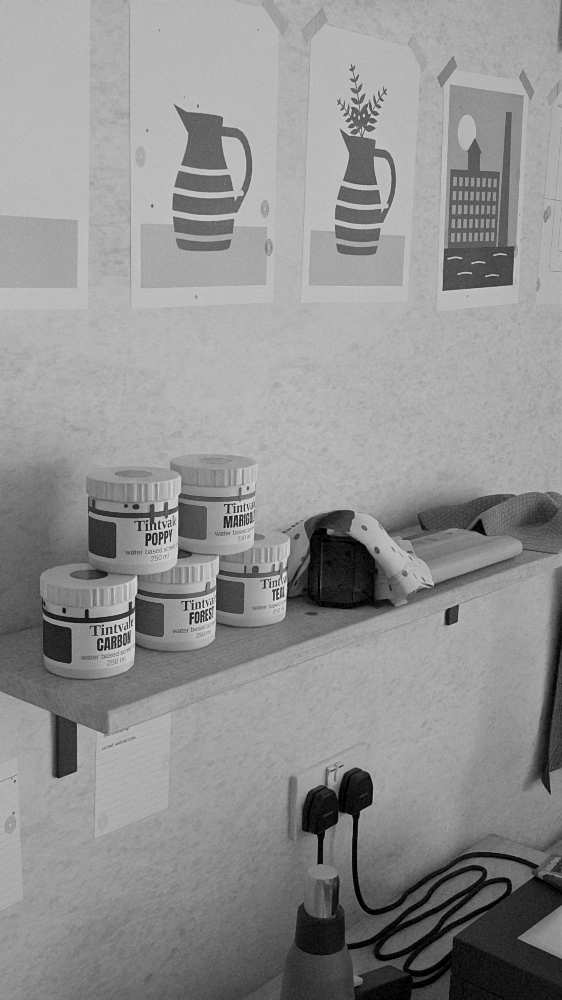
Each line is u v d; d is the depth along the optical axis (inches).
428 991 57.61
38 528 44.01
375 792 64.33
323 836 59.38
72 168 42.63
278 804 57.86
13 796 45.06
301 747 58.57
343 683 60.46
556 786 81.70
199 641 42.30
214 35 46.85
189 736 52.16
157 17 44.52
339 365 56.17
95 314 44.49
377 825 65.00
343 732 61.14
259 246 50.69
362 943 60.99
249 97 48.85
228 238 49.19
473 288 63.95
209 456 44.55
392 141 56.57
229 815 55.12
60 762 46.31
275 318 52.21
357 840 61.87
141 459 47.42
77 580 39.13
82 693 37.95
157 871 51.93
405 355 60.14
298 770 58.68
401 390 60.35
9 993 46.47
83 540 45.76
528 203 66.96
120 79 43.68
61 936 48.13
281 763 57.54
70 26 41.62
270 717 56.32
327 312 54.88
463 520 62.63
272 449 53.42
